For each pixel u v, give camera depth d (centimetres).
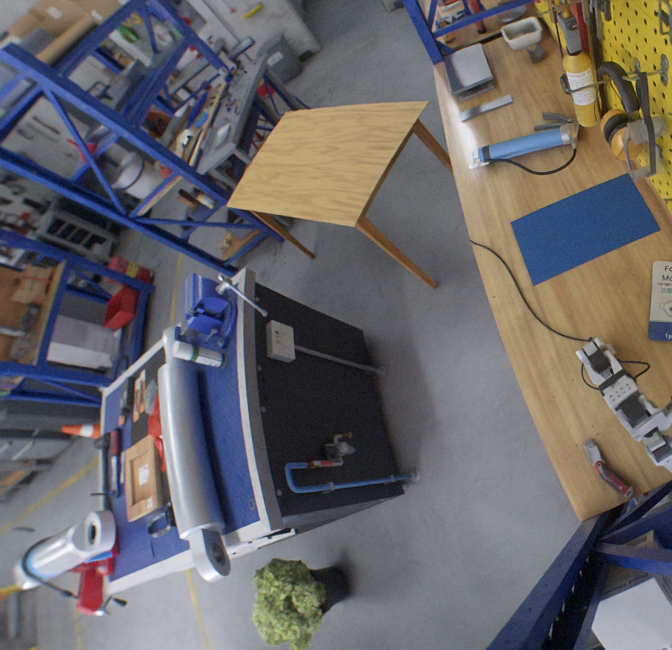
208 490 60.2
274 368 96.8
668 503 143.5
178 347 61.5
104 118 57.8
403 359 173.3
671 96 58.6
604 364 62.6
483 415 166.4
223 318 81.7
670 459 56.6
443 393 168.8
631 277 95.1
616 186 104.2
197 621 96.0
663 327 90.1
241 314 86.7
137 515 52.9
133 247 192.9
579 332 90.0
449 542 144.1
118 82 75.4
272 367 95.9
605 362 62.4
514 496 154.3
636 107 65.4
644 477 79.2
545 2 107.7
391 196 208.0
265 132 239.1
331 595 113.1
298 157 129.5
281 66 246.7
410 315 181.6
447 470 156.2
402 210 204.3
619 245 97.8
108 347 135.8
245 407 76.4
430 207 205.0
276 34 231.7
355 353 155.4
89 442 118.8
